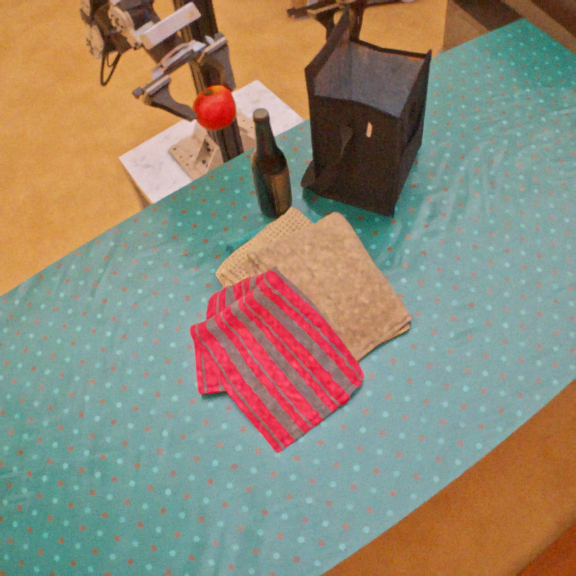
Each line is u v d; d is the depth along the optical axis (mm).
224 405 909
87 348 978
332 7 919
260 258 946
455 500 1490
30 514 843
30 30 2747
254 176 984
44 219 2081
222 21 2566
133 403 923
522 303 946
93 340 984
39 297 1037
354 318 911
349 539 795
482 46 1270
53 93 2439
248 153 1155
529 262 983
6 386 955
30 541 822
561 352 897
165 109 874
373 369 916
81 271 1055
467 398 879
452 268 990
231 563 791
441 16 2472
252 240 1004
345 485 833
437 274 987
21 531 830
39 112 2386
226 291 960
